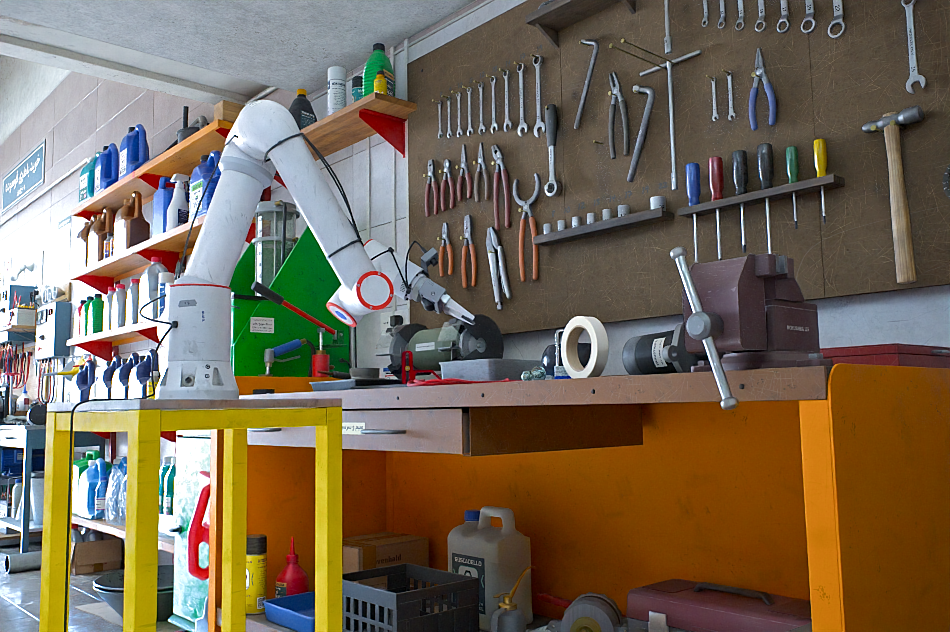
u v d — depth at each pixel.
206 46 2.846
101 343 4.760
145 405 1.292
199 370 1.499
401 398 1.695
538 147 2.266
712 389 1.155
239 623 1.734
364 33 2.769
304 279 2.868
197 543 2.384
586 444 1.792
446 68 2.590
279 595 2.312
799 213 1.692
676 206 1.918
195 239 3.825
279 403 1.476
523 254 2.273
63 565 1.484
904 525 1.140
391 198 2.837
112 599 3.195
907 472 1.162
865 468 1.077
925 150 1.516
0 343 6.263
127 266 4.491
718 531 1.816
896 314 1.574
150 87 3.476
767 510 1.733
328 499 1.539
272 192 3.490
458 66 2.546
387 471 2.743
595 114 2.119
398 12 2.626
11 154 7.080
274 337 2.773
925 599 1.163
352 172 3.032
